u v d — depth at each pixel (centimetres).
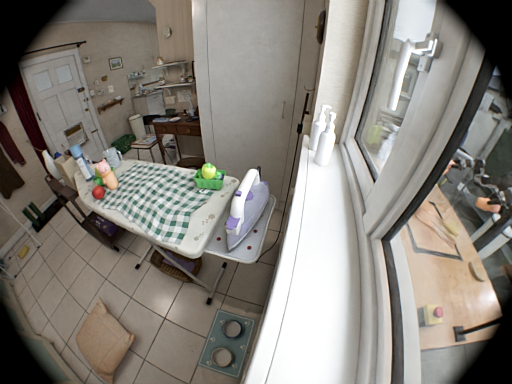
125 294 106.1
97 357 57.7
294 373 16.7
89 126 209.9
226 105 123.3
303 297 25.6
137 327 89.5
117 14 141.2
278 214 178.6
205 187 65.0
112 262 124.5
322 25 52.9
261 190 65.0
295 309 24.2
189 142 224.9
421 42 11.6
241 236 53.2
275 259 141.3
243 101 118.0
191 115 175.4
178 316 101.4
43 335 57.3
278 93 107.5
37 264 100.1
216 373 75.2
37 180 139.4
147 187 66.3
